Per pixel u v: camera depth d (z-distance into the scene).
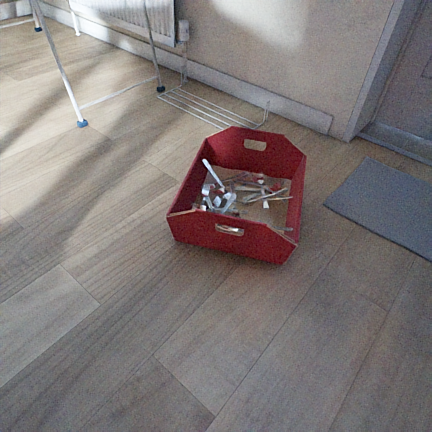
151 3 1.529
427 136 1.388
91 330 0.770
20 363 0.713
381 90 1.360
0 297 0.819
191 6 1.500
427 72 1.273
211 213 0.815
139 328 0.778
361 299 0.857
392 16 1.028
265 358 0.742
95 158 1.225
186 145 1.307
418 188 1.173
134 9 1.622
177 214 0.858
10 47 1.923
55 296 0.827
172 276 0.882
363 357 0.752
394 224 1.043
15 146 1.256
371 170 1.235
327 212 1.076
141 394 0.680
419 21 1.192
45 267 0.885
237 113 1.500
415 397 0.698
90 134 1.333
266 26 1.318
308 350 0.758
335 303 0.846
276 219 1.041
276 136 1.085
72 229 0.981
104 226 0.995
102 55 1.898
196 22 1.531
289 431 0.646
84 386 0.686
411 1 1.046
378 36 1.083
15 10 2.285
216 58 1.571
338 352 0.758
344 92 1.260
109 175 1.160
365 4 1.057
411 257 0.961
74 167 1.183
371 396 0.696
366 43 1.118
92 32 2.085
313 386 0.705
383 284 0.892
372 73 1.157
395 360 0.751
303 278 0.895
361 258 0.950
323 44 1.212
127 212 1.039
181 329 0.781
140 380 0.699
